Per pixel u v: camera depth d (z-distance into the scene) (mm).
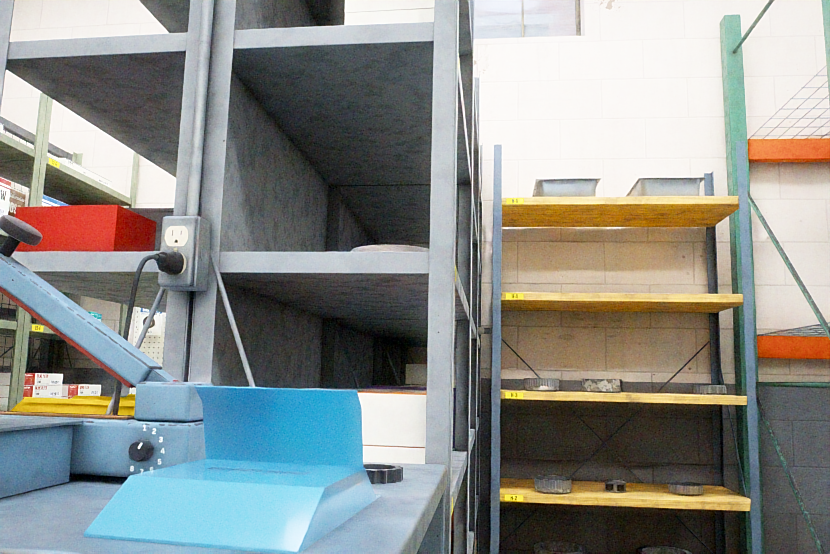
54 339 3473
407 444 969
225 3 1055
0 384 2728
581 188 2836
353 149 1502
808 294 2415
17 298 739
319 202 1701
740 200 2725
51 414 719
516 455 3136
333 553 431
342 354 1974
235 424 1153
